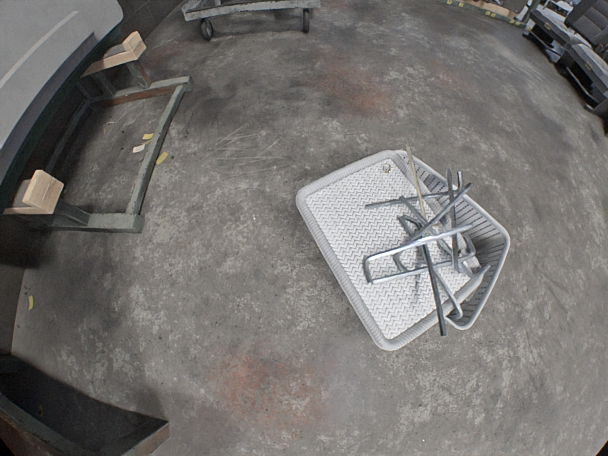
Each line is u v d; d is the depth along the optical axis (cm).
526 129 77.1
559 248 55.9
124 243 59.7
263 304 53.4
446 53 98.1
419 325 36.9
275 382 46.2
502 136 74.6
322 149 71.0
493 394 41.6
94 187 68.2
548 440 32.7
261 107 79.3
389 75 87.1
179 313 52.3
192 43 104.5
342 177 49.8
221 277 56.0
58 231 61.5
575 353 42.0
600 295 47.8
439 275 39.1
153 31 119.2
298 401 44.4
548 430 34.0
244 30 107.0
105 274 55.9
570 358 41.7
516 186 65.4
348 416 42.7
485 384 42.9
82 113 77.4
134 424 39.9
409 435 39.8
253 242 59.6
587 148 75.1
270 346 49.6
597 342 41.7
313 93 81.9
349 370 47.1
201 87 86.2
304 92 82.2
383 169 50.2
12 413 20.1
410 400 43.4
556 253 55.3
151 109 82.6
